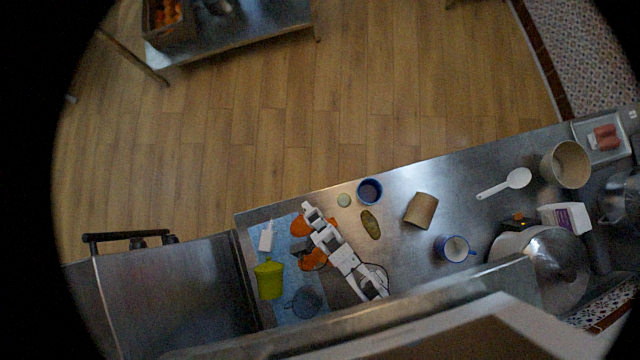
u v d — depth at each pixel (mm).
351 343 338
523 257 379
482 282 373
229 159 1745
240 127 1769
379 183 772
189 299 581
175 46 1589
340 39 1854
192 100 1780
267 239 780
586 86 1538
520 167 888
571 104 1706
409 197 866
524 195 878
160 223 1688
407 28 1879
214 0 1625
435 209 803
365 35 1863
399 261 844
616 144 874
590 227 706
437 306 368
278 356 355
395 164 1773
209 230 1694
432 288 374
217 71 1806
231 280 817
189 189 1717
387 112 1808
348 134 1785
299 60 1829
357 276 836
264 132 1770
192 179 1724
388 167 1769
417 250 849
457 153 886
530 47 1882
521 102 1847
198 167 1734
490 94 1845
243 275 904
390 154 1779
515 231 764
